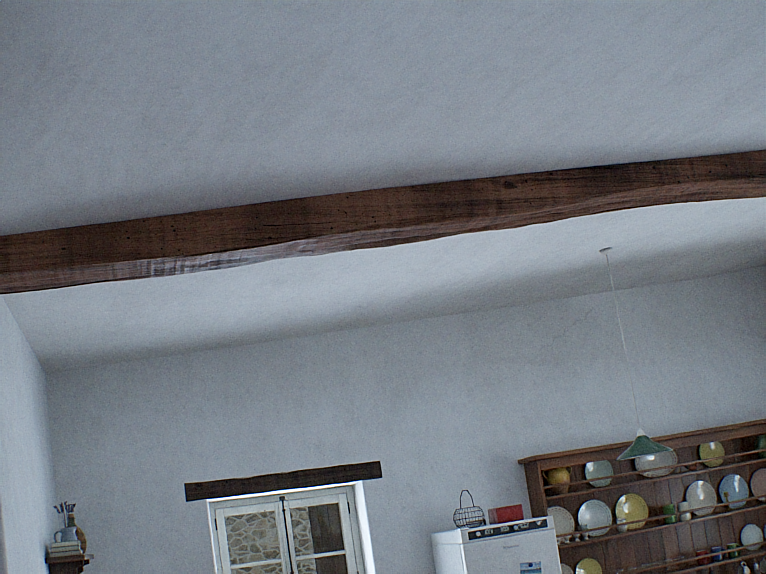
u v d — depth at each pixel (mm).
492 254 5251
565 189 4009
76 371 6054
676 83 3299
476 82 2998
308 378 6394
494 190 3924
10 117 2578
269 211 3711
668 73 3197
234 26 2372
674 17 2776
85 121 2710
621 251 5811
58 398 5984
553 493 6561
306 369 6407
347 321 6260
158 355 6156
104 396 6056
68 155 2911
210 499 6059
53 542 5353
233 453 6154
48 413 5945
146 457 6020
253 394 6283
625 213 4937
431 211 3844
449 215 3867
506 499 6487
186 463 6068
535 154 3774
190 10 2253
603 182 4060
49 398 5970
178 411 6142
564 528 6497
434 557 6202
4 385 4032
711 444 6926
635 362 6974
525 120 3396
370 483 6307
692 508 6741
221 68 2578
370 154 3437
